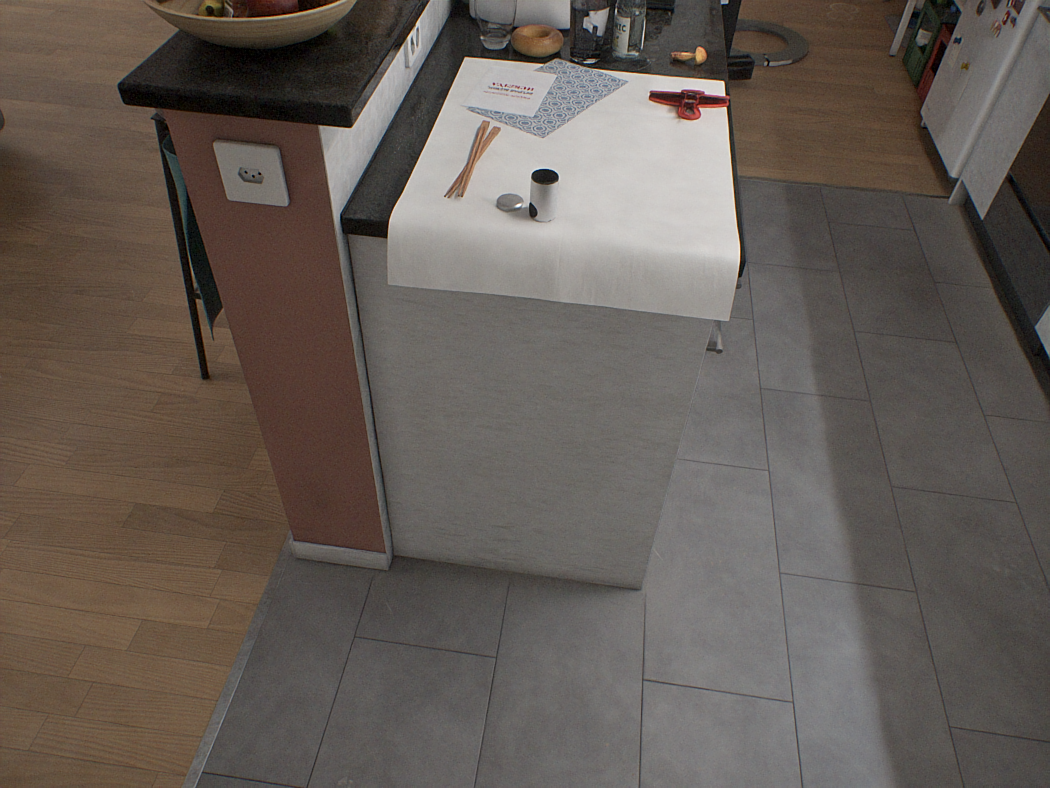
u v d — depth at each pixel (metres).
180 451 1.981
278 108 0.959
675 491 1.945
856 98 3.525
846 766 1.500
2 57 3.512
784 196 2.927
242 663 1.599
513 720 1.538
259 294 1.238
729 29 3.400
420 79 1.462
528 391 1.356
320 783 1.447
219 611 1.679
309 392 1.385
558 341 1.266
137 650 1.613
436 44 1.575
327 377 1.351
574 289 1.129
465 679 1.592
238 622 1.663
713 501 1.927
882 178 3.042
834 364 2.290
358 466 1.516
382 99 1.277
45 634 1.631
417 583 1.741
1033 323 2.270
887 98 3.534
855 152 3.179
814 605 1.737
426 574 1.758
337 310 1.239
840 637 1.686
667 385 1.301
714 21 1.709
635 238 1.114
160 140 1.710
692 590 1.753
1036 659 1.667
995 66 2.645
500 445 1.467
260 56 1.036
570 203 1.176
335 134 1.080
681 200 1.198
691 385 1.293
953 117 2.918
